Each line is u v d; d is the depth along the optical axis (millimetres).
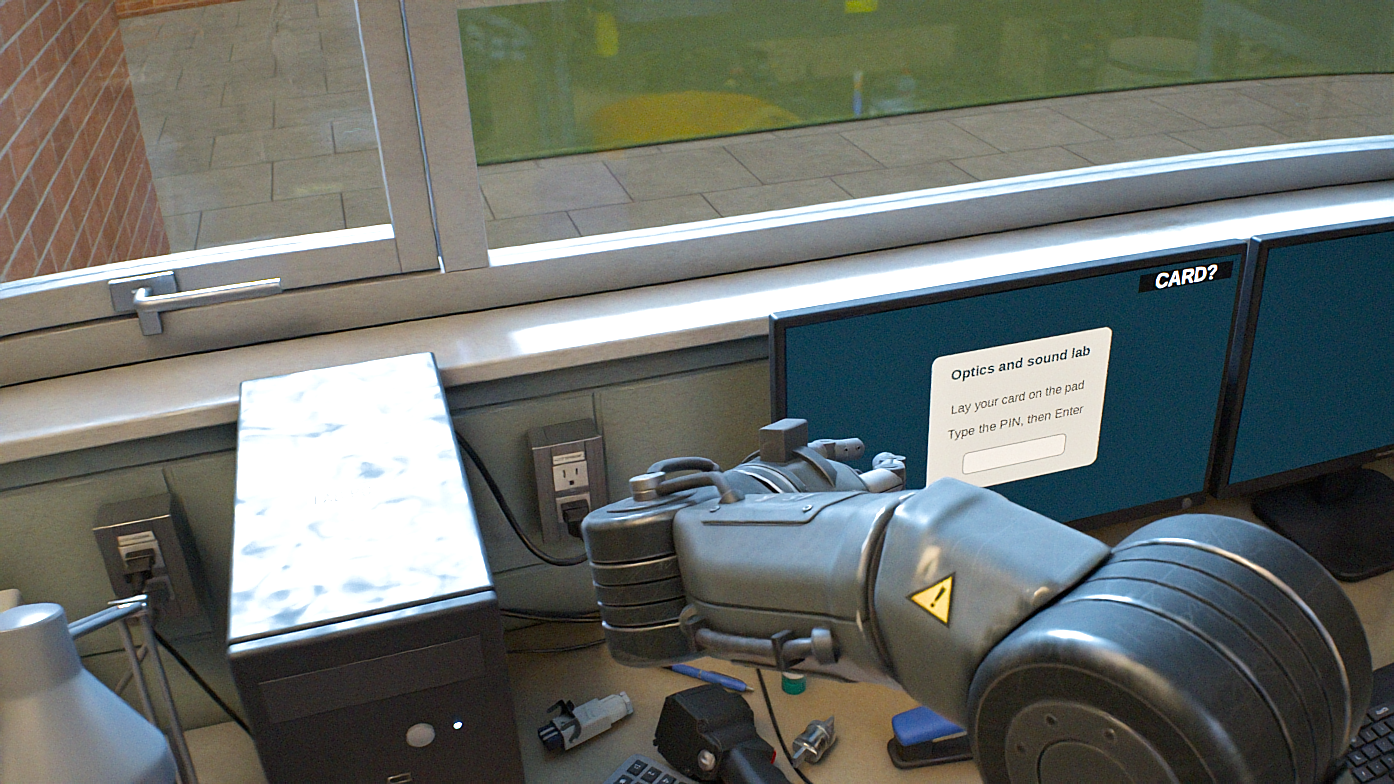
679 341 1137
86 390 1056
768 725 1143
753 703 1170
